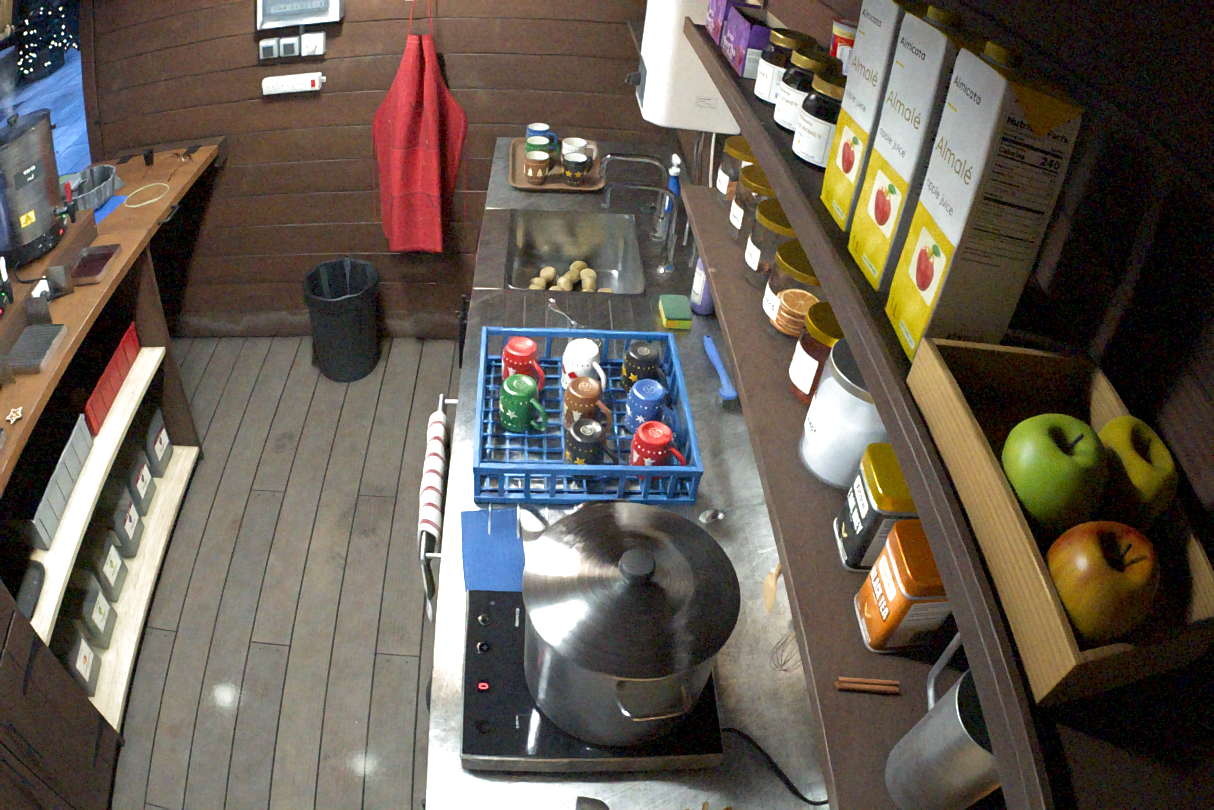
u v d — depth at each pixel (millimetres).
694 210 1324
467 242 2882
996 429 471
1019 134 391
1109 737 314
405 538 2457
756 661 1233
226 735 1869
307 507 2496
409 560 2398
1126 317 520
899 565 669
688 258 2091
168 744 1801
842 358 819
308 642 2137
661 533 1028
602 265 2343
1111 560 324
